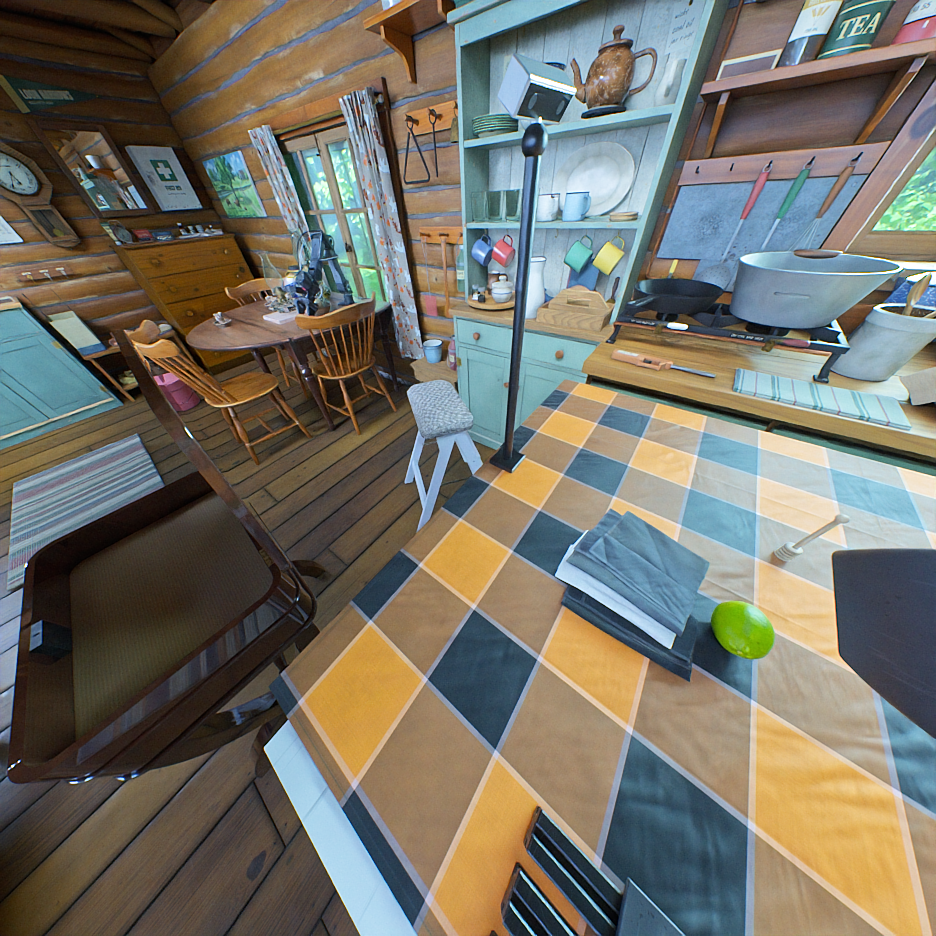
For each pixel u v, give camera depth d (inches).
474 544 19.03
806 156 31.34
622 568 16.59
